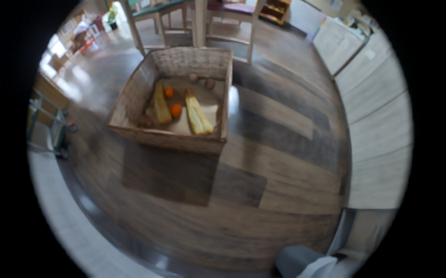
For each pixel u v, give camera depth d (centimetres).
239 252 40.9
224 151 59.5
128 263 17.2
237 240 43.9
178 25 112.1
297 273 17.3
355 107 60.0
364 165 40.0
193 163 56.1
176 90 67.9
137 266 18.7
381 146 25.1
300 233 44.8
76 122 52.8
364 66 37.6
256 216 49.3
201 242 42.2
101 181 44.3
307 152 63.6
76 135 49.3
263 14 146.0
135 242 33.6
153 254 32.2
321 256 20.1
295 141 65.2
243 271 34.9
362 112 50.1
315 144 66.3
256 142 62.6
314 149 64.9
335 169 61.3
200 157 57.4
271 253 40.2
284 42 119.2
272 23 159.6
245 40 102.0
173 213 46.5
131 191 46.8
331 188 55.9
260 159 59.7
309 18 113.0
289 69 91.4
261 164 58.8
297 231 45.5
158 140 41.8
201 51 50.5
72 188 26.5
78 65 87.1
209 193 52.0
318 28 121.7
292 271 20.7
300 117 72.1
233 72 79.0
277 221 48.4
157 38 96.0
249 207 50.9
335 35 68.8
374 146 32.8
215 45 91.7
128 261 18.4
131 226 39.1
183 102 65.3
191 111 58.9
